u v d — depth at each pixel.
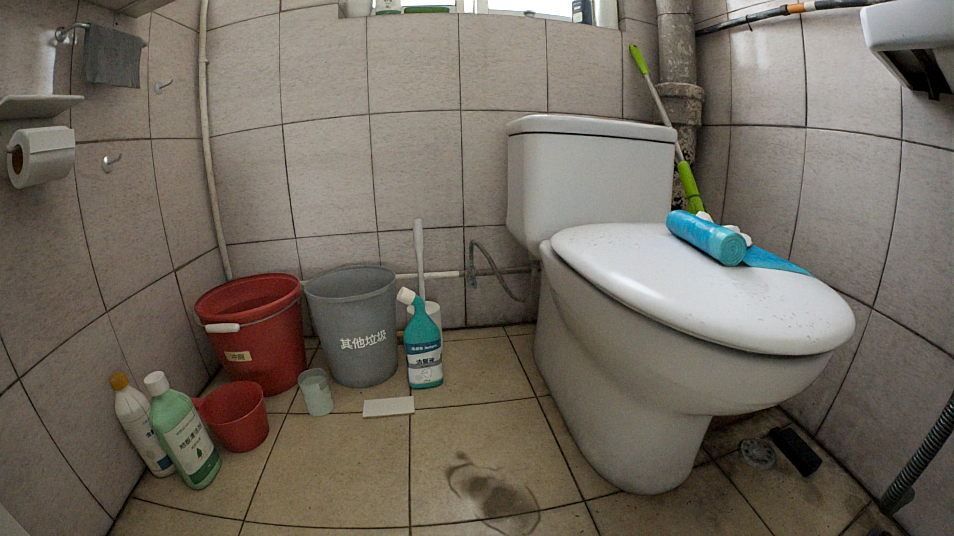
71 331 0.368
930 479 0.168
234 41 0.724
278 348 0.752
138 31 0.448
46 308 0.312
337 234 0.967
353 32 0.772
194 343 0.766
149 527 0.374
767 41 0.527
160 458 0.481
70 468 0.294
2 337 0.210
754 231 0.713
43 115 0.256
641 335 0.357
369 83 0.830
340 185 0.918
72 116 0.335
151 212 0.612
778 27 0.477
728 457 0.533
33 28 0.173
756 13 0.501
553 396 0.764
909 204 0.277
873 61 0.270
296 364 0.820
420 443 0.658
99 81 0.347
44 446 0.251
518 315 1.128
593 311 0.442
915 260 0.275
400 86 0.843
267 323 0.709
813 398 0.522
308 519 0.474
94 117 0.394
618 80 0.892
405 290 0.745
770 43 0.521
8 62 0.151
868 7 0.159
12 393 0.212
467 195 0.972
